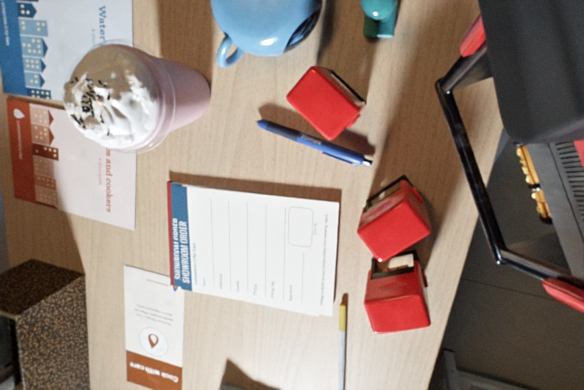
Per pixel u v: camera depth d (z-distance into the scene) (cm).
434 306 43.8
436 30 36.5
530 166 8.1
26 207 56.3
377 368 47.9
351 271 45.4
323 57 39.9
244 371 53.6
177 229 49.2
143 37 44.5
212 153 46.1
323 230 44.0
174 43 43.7
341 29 38.7
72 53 47.2
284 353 51.0
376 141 40.7
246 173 45.6
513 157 106.0
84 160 51.0
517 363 121.0
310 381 51.1
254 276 48.0
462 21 35.8
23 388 49.7
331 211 43.2
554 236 9.5
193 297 52.5
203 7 41.8
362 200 42.8
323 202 43.2
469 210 40.1
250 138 44.3
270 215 45.3
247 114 43.7
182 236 49.3
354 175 42.3
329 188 43.4
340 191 43.2
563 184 5.9
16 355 53.1
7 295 49.7
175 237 49.7
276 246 46.1
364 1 31.4
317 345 49.3
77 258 56.3
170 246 50.3
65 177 52.6
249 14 34.4
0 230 166.0
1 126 53.5
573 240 6.1
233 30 35.4
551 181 6.2
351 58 39.2
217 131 45.2
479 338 122.2
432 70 37.5
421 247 42.4
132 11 44.0
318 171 43.2
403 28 37.2
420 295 34.0
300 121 42.3
